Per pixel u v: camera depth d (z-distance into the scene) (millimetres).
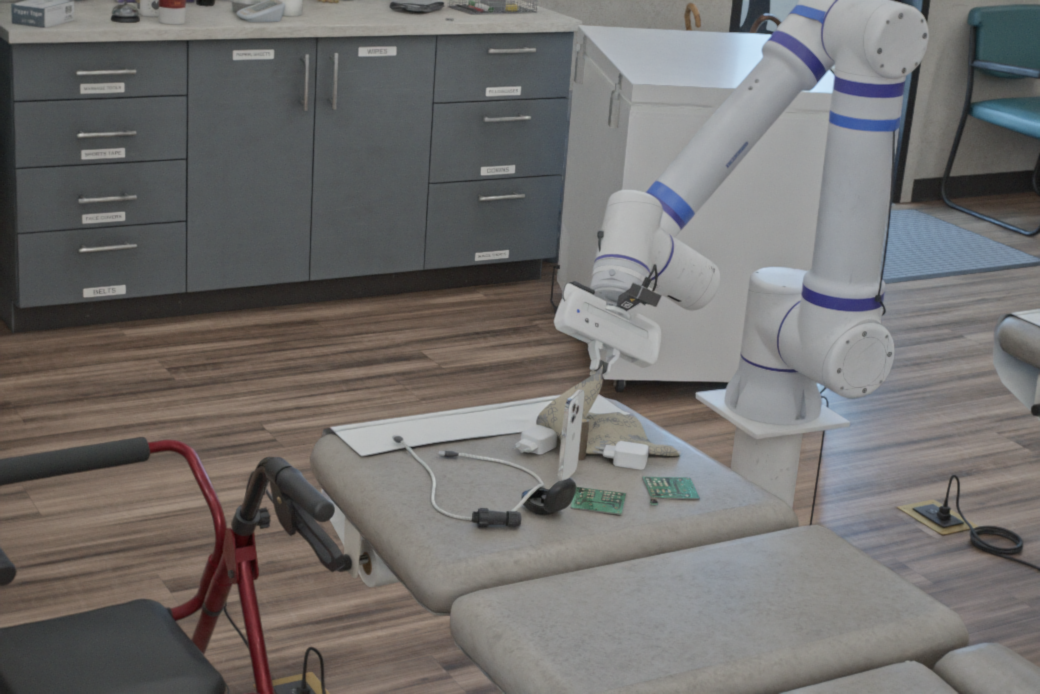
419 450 2903
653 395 4954
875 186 3188
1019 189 7630
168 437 4421
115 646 2489
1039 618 3830
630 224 3004
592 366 2949
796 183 4742
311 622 3577
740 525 2755
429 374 4982
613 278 2963
